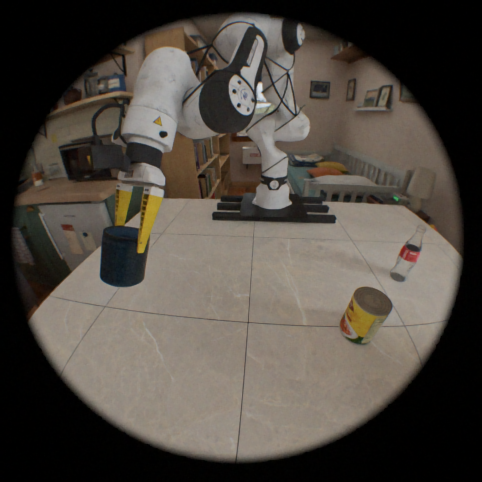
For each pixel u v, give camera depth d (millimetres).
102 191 968
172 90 295
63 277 1413
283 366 356
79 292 518
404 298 475
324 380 329
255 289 528
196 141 1812
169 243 728
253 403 304
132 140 299
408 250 480
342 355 366
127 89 1182
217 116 297
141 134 286
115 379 330
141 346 392
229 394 317
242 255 657
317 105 2974
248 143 3402
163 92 289
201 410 295
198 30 2140
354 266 595
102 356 367
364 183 1795
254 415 287
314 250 672
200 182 1777
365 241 712
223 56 411
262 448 243
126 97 1127
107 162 258
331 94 2861
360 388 308
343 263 609
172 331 425
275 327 430
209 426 273
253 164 3589
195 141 1813
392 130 1763
